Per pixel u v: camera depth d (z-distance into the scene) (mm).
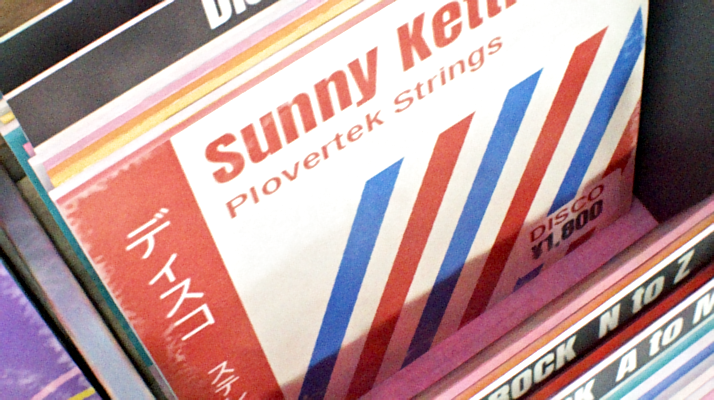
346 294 670
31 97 474
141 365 750
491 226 714
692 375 541
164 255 551
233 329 627
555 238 776
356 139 576
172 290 573
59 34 492
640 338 512
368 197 616
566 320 552
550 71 635
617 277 559
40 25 482
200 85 508
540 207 734
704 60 648
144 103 505
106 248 523
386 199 627
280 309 641
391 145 596
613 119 712
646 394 539
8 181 556
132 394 536
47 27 485
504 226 724
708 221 569
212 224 556
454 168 645
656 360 544
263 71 511
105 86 494
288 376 696
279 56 513
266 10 519
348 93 548
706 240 533
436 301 739
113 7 499
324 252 627
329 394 742
